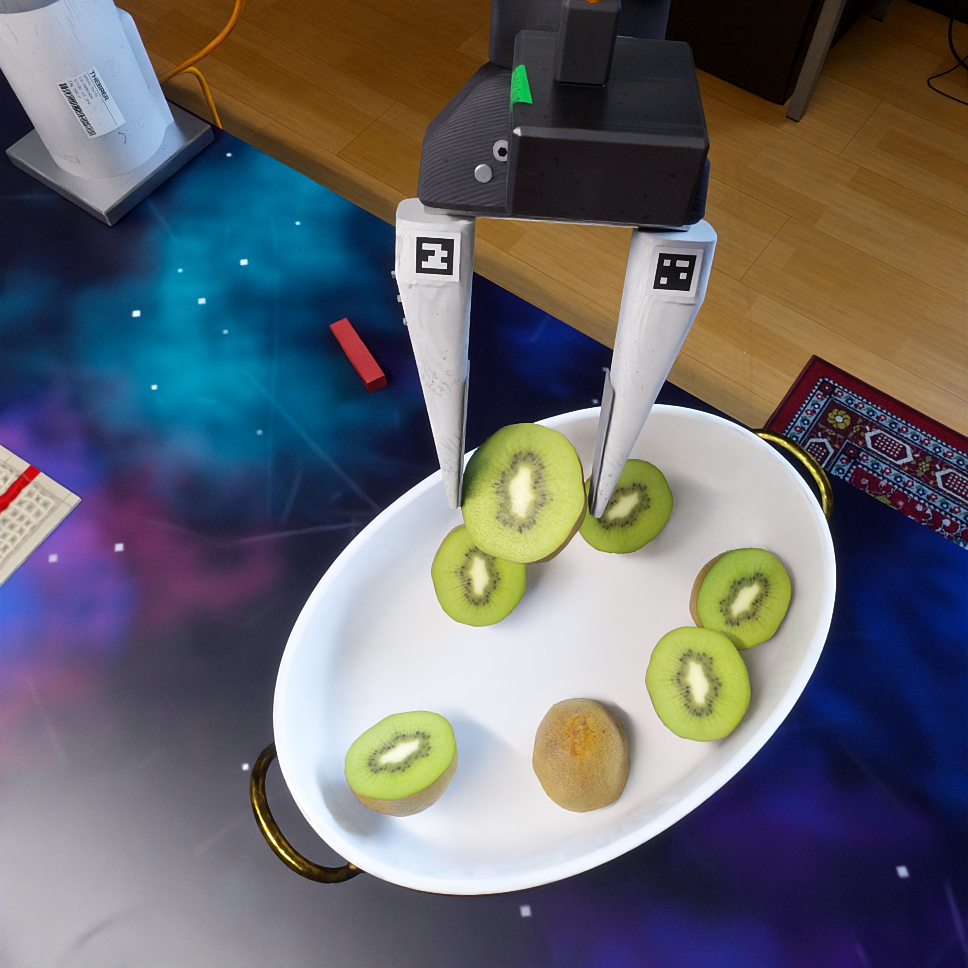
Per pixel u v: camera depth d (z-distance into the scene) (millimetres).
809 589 489
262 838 495
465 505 373
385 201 1739
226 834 496
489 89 270
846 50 1905
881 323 1581
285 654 463
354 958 467
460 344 324
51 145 683
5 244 696
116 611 557
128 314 662
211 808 503
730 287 1625
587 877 482
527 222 1706
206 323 657
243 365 639
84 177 703
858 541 567
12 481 597
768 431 536
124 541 579
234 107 1868
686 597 528
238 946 471
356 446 607
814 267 1641
